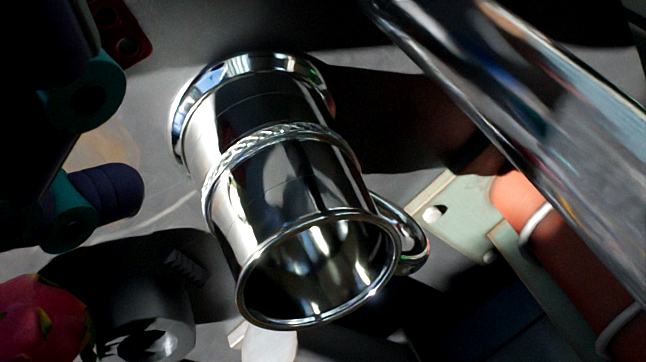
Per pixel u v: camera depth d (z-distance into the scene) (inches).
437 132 14.91
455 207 16.99
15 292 11.41
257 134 9.59
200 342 18.12
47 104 2.93
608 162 3.57
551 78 4.17
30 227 3.54
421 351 21.71
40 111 3.03
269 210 8.57
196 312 16.82
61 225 4.31
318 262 11.29
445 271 20.67
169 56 10.54
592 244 3.80
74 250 13.20
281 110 10.09
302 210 8.38
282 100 10.33
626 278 3.49
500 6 5.13
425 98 13.83
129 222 13.22
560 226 14.34
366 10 6.77
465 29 4.99
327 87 12.12
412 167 15.58
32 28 2.51
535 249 15.28
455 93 5.16
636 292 3.43
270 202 8.65
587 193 3.69
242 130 9.84
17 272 13.01
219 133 10.13
